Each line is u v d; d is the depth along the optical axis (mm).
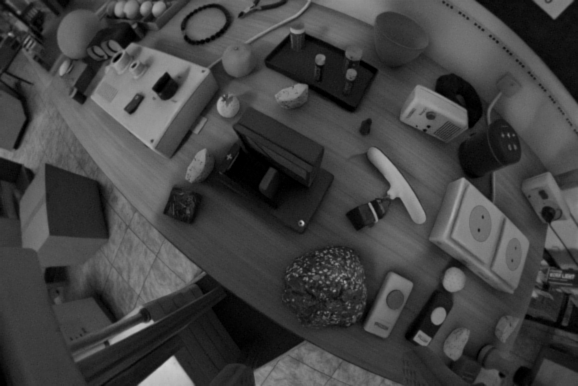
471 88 295
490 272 226
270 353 863
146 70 283
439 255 272
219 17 362
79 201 1010
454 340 229
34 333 64
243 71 302
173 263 1157
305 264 248
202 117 313
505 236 225
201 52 343
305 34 325
